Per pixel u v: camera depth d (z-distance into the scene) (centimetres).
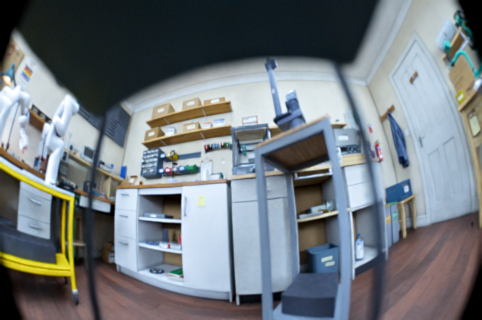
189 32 13.5
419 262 39.9
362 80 199.6
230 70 207.3
